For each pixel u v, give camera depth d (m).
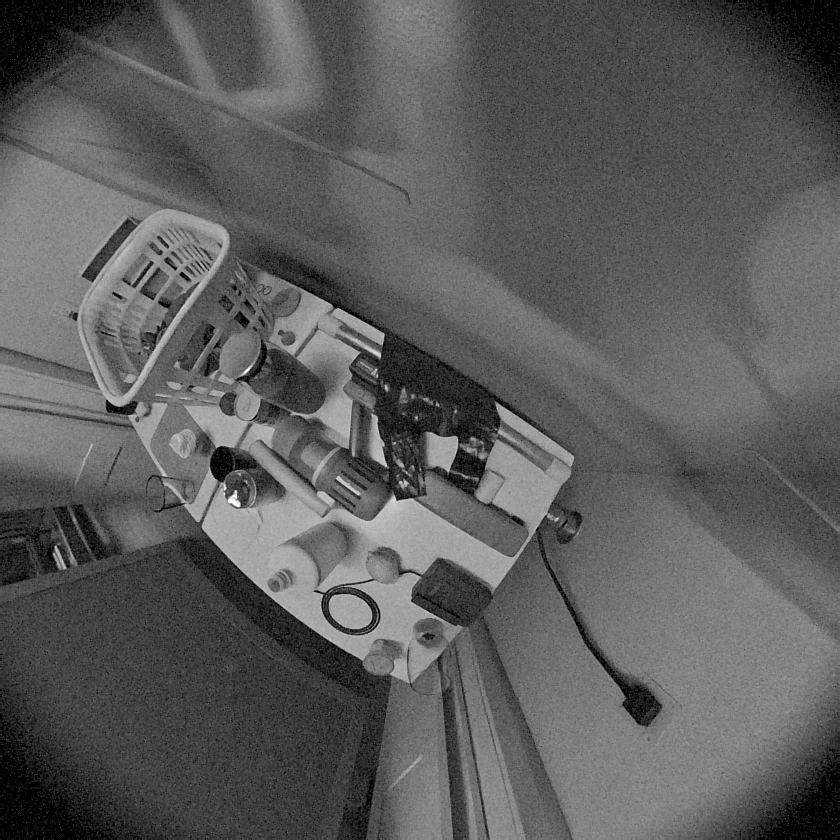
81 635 0.417
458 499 0.456
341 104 0.220
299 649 1.251
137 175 0.347
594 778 0.196
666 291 0.245
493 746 0.323
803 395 0.155
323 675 1.200
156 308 0.524
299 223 0.628
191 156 0.430
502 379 0.883
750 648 0.165
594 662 0.429
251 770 0.437
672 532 0.487
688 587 0.346
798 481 0.215
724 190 0.104
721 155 0.085
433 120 0.213
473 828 0.165
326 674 1.216
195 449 0.458
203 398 0.453
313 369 0.554
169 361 0.310
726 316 0.194
